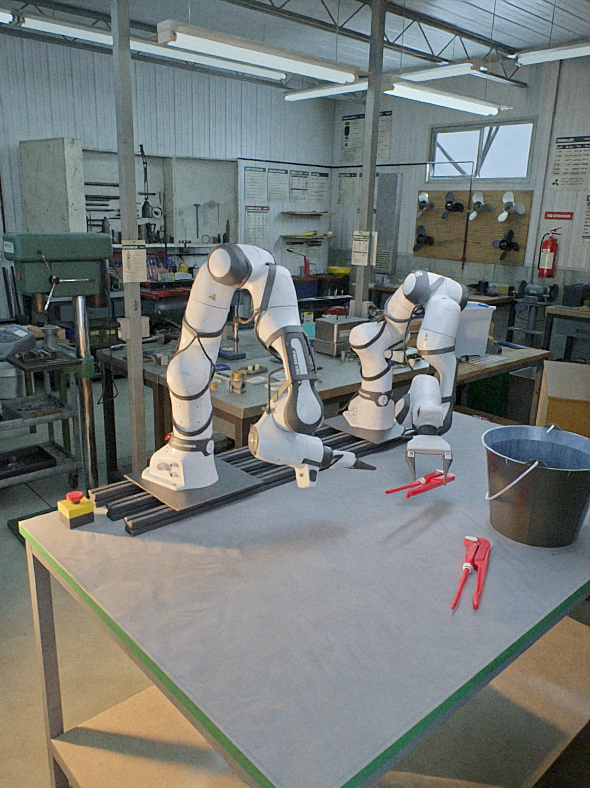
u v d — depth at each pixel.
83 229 5.536
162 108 6.767
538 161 6.465
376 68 3.611
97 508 1.737
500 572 1.487
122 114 2.896
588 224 6.192
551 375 3.143
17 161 5.926
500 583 1.442
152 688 2.017
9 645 2.534
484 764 1.776
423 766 1.764
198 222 7.093
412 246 7.816
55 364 3.112
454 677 1.145
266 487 1.877
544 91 6.302
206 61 5.253
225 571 1.456
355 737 1.007
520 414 4.853
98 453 4.511
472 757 1.798
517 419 4.881
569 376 3.134
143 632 1.239
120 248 6.816
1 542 3.296
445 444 1.786
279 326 1.505
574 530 1.598
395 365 3.536
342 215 8.587
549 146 6.334
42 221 5.682
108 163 6.472
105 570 1.445
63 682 2.347
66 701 2.258
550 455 1.777
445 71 5.429
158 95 6.703
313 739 1.001
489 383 5.003
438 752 1.811
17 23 4.297
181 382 1.623
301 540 1.603
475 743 1.846
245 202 7.769
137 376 3.266
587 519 1.763
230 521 1.689
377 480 1.976
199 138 7.142
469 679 1.143
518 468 1.544
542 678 2.115
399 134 7.680
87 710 2.221
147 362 3.428
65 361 3.159
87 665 2.437
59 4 5.139
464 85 6.935
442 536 1.645
